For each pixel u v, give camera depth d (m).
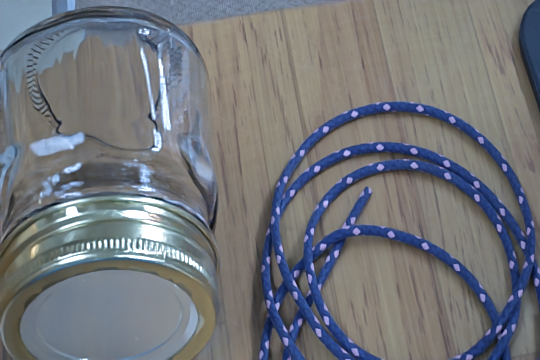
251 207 0.461
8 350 0.391
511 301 0.430
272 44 0.503
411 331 0.433
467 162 0.472
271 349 0.429
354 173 0.465
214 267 0.390
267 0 1.820
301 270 0.443
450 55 0.501
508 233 0.455
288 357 0.423
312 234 0.447
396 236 0.450
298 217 0.458
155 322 0.397
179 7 1.812
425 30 0.508
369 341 0.431
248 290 0.442
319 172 0.469
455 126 0.480
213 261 0.395
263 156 0.473
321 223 0.457
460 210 0.461
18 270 0.368
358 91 0.491
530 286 0.443
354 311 0.437
